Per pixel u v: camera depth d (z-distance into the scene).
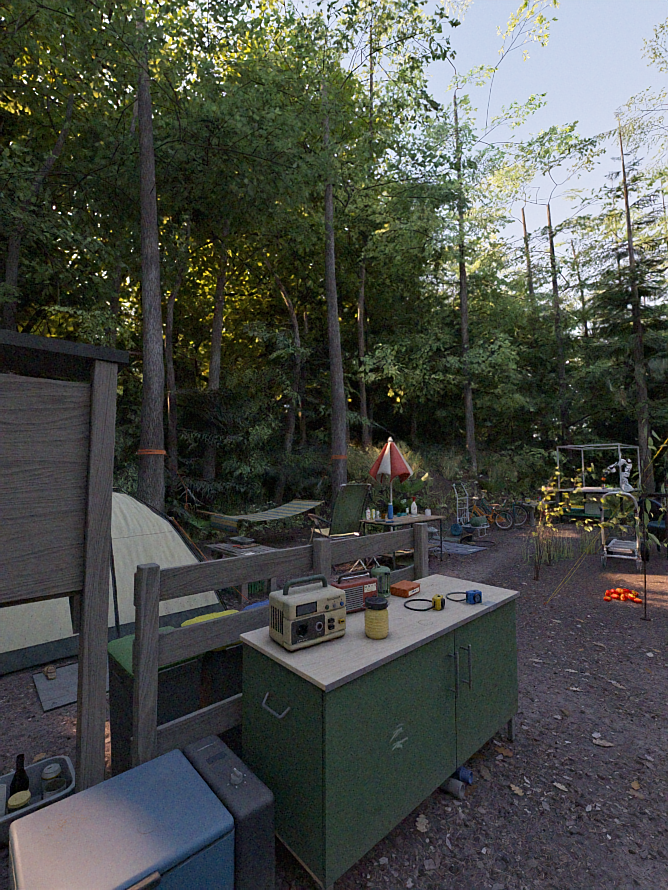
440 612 1.691
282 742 1.269
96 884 0.840
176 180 8.955
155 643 1.326
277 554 1.742
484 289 15.041
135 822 0.999
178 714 1.521
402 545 2.314
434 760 1.459
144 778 1.148
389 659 1.301
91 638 1.255
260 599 4.054
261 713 1.362
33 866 0.876
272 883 1.075
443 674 1.528
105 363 1.333
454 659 1.588
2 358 1.241
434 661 1.494
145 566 1.334
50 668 2.587
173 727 1.403
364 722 1.234
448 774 1.512
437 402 14.285
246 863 1.027
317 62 10.403
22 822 0.990
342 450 8.202
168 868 0.901
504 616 1.884
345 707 1.186
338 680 1.150
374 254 11.534
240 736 1.706
